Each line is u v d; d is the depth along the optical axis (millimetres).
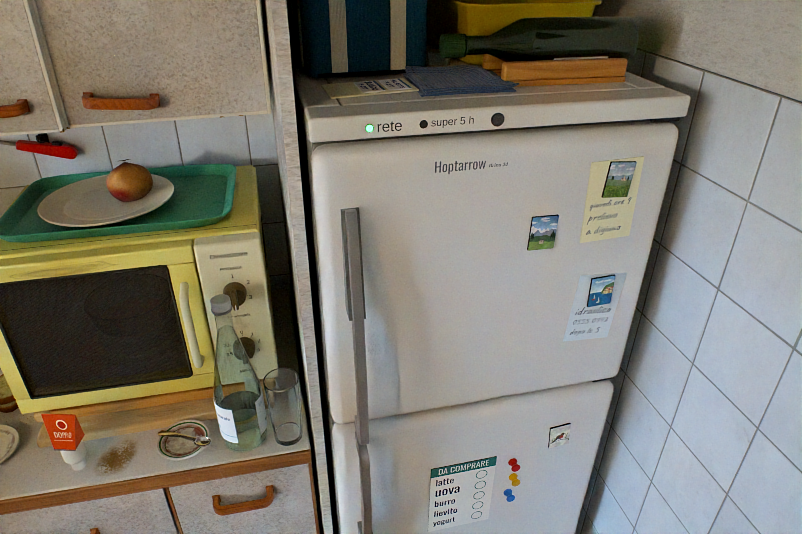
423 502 1105
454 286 862
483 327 916
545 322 942
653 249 1025
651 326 1057
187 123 1244
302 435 1071
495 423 1038
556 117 768
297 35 966
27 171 1214
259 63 915
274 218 1403
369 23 843
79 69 858
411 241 805
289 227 952
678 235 956
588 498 1368
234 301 977
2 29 794
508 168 783
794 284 743
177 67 889
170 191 1073
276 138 1169
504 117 751
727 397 887
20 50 812
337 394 918
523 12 907
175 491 1022
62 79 859
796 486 771
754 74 774
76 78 863
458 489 1107
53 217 985
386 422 990
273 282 1490
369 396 933
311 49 846
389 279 828
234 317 1031
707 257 896
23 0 781
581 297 931
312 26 829
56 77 855
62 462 1010
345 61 860
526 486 1157
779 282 766
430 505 1112
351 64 867
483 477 1107
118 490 979
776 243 764
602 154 807
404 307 859
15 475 983
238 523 1103
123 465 1006
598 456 1300
